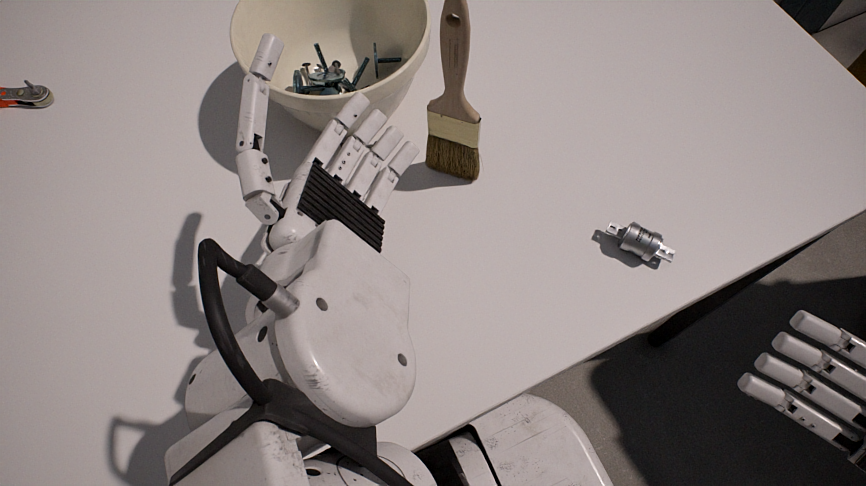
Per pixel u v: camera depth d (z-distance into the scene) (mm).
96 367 488
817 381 391
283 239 340
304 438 235
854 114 596
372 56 614
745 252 528
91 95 619
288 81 587
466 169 545
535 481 800
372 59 615
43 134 597
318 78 558
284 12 566
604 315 503
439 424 464
